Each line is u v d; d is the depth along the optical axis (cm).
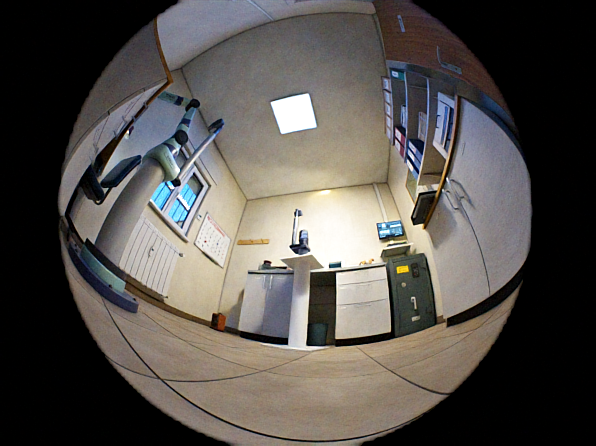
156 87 34.1
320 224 300.7
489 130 22.0
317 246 274.7
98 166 57.5
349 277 175.8
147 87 28.5
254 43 148.0
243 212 371.8
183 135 85.9
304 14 106.4
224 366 26.8
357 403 10.4
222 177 305.5
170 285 158.9
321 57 164.9
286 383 22.5
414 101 103.2
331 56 161.6
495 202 28.0
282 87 206.9
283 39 144.6
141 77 23.4
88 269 16.2
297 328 123.1
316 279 208.7
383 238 240.8
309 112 233.7
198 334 70.7
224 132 266.9
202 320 193.4
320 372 33.2
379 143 260.4
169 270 153.7
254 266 278.5
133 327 19.2
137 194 53.5
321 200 336.0
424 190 147.5
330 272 188.6
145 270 119.2
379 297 150.4
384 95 154.0
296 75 190.9
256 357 50.6
